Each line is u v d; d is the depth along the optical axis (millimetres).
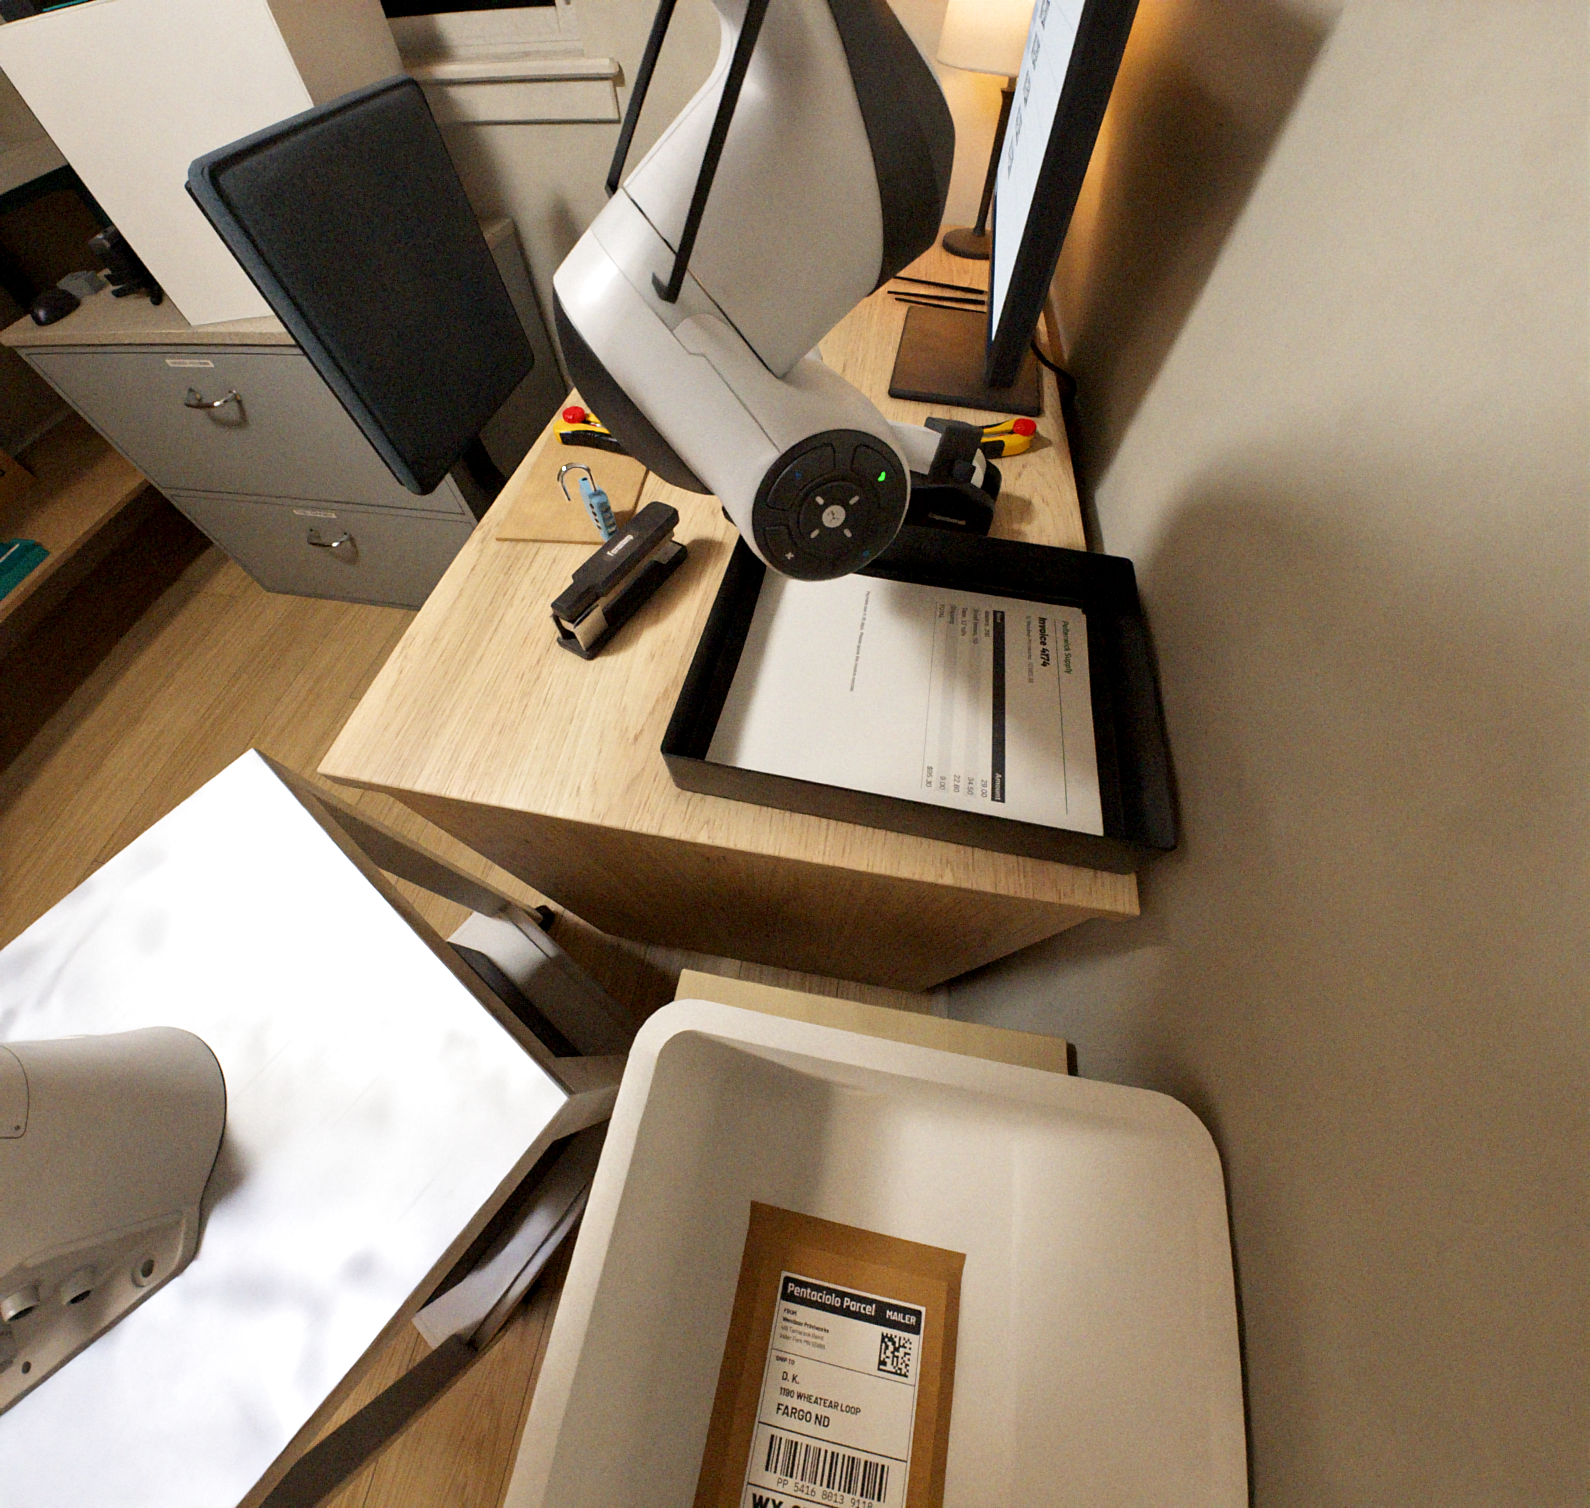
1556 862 171
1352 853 252
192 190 515
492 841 551
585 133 953
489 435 1140
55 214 1170
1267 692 323
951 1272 380
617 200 202
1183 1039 348
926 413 646
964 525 510
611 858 519
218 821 435
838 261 206
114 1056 302
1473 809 202
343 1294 288
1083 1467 277
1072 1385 304
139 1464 245
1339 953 250
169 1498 239
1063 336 808
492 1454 687
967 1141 430
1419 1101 202
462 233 825
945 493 490
